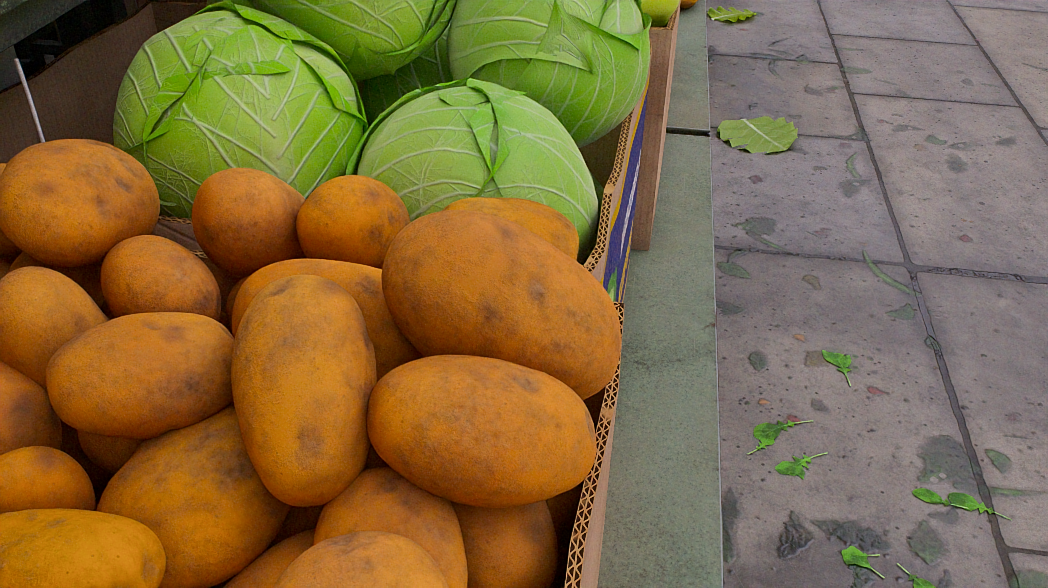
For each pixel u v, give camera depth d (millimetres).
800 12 2715
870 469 1224
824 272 1603
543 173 544
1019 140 2044
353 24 604
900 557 1107
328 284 374
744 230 1711
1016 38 2580
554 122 576
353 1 594
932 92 2252
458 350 386
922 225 1737
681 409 782
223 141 537
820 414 1310
